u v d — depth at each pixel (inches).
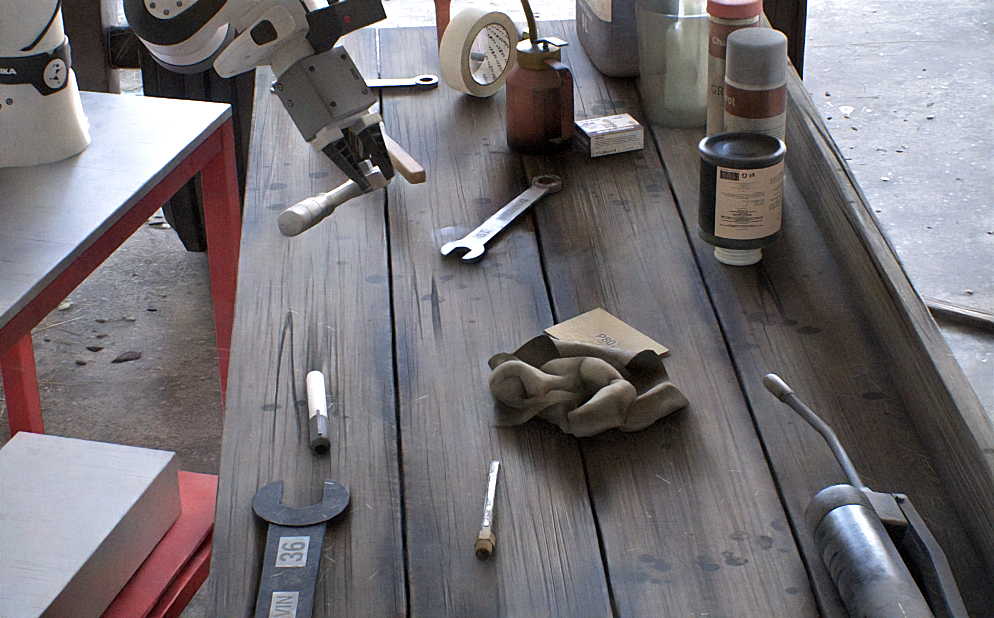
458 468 74.01
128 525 112.00
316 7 86.46
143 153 106.28
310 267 88.69
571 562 68.62
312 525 70.21
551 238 90.77
